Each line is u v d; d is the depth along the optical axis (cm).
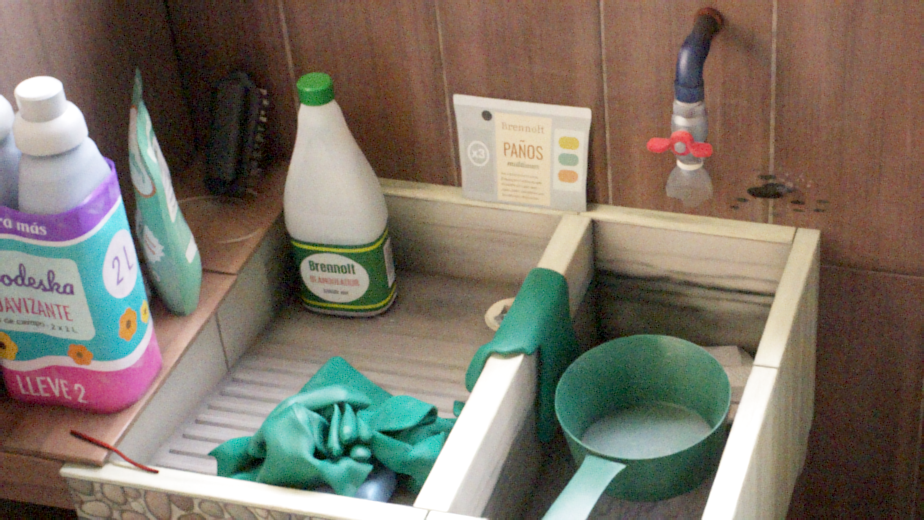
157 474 151.7
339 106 183.6
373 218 177.9
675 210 181.5
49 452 152.9
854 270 180.9
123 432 154.9
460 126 180.6
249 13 179.2
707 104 172.9
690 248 180.9
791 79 168.9
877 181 173.5
